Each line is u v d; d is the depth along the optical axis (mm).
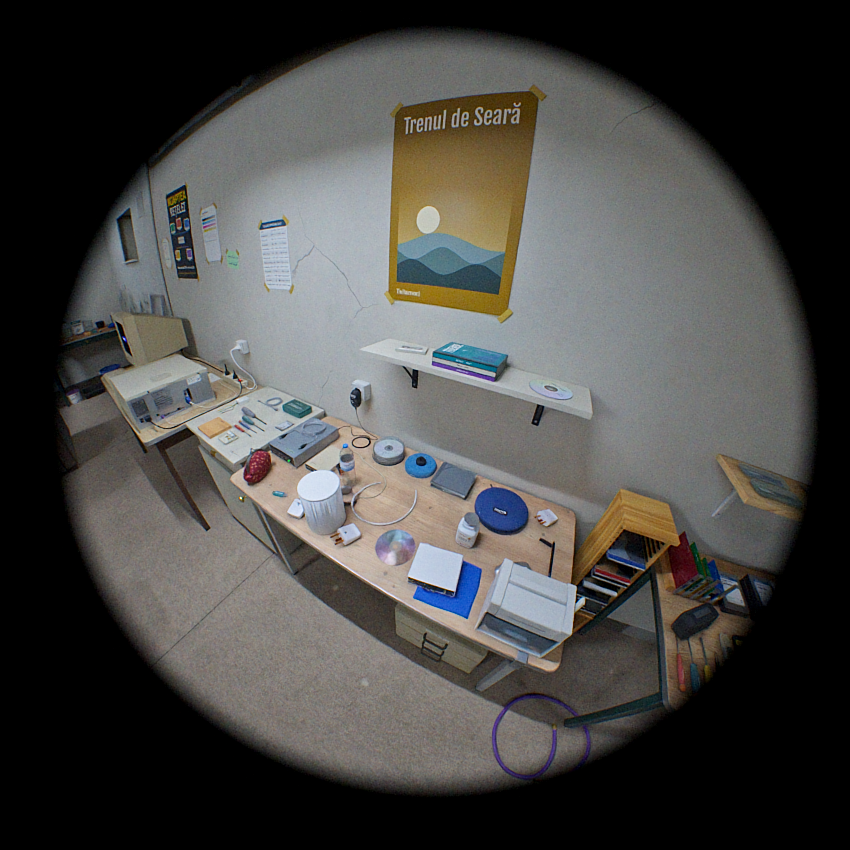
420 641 991
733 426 570
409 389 1025
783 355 447
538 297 687
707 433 613
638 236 518
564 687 901
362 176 736
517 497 903
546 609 455
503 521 810
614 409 717
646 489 763
